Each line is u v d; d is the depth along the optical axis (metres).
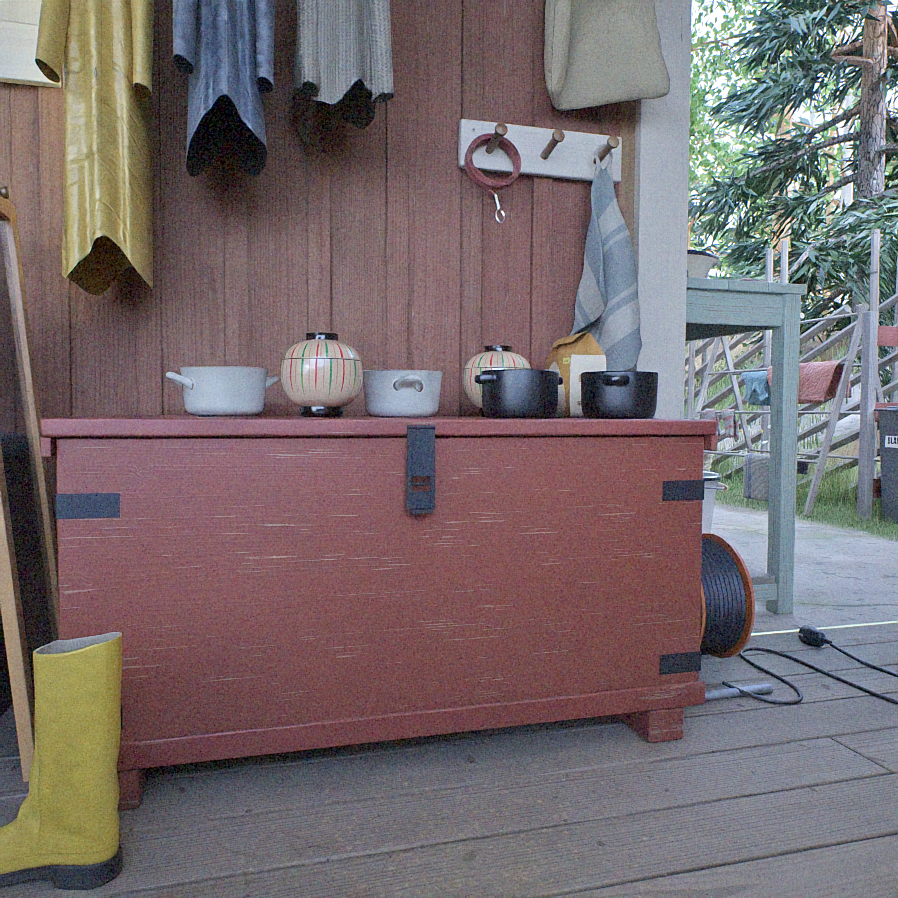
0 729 1.168
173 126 1.335
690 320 1.773
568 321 1.555
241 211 1.360
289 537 0.981
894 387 3.999
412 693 1.035
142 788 0.956
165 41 1.325
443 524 1.037
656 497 1.125
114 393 1.327
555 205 1.537
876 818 0.927
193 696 0.956
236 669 0.969
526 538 1.071
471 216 1.477
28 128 1.273
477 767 1.053
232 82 1.052
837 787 1.003
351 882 0.795
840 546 2.812
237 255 1.362
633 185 1.574
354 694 1.013
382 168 1.438
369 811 0.936
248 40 1.080
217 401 1.140
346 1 1.162
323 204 1.399
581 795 0.978
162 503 0.937
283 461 0.975
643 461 1.116
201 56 1.062
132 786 0.934
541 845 0.865
